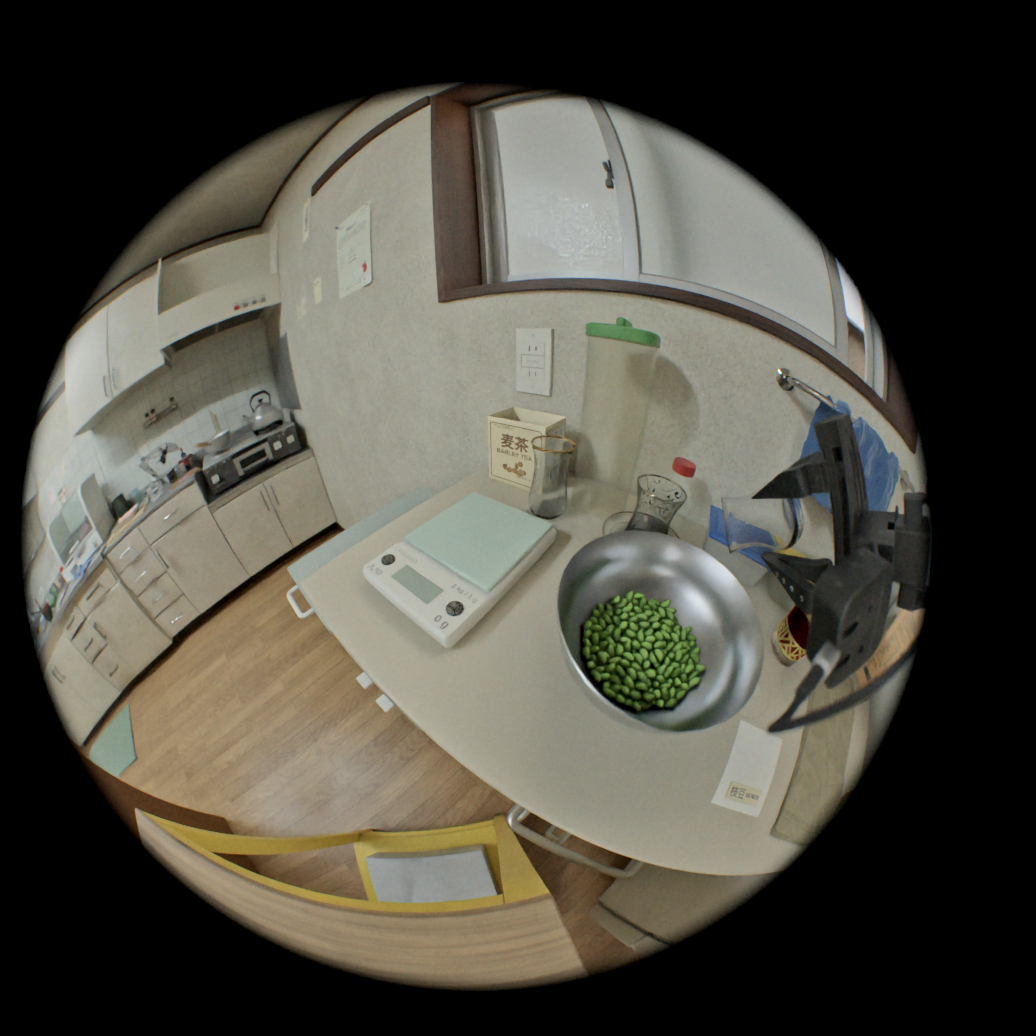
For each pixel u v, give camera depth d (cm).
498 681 21.2
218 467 102.9
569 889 32.7
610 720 17.5
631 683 17.6
